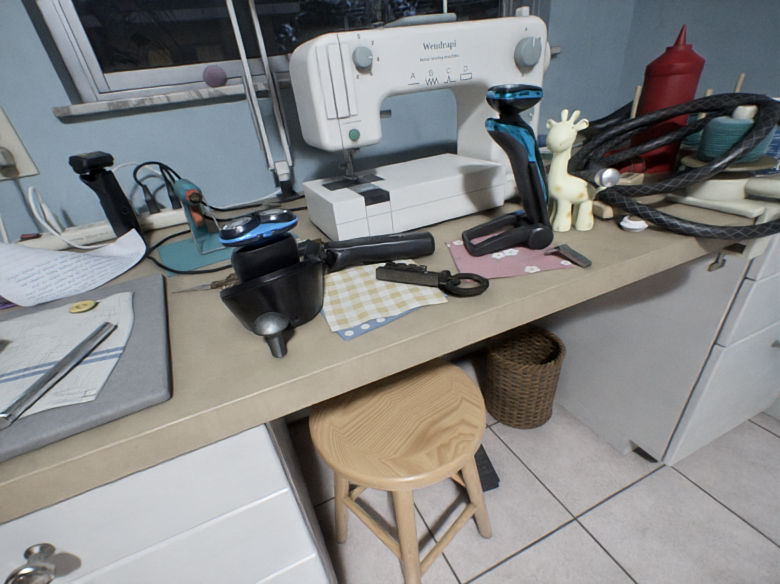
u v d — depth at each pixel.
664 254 0.462
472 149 0.659
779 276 0.660
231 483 0.368
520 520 0.903
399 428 0.616
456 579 0.815
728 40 0.914
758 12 0.855
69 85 0.727
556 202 0.528
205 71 0.772
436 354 0.380
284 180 0.828
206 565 0.407
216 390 0.322
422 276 0.425
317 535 0.596
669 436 0.871
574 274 0.423
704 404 0.802
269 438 0.363
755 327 0.722
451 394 0.667
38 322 0.438
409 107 0.946
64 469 0.277
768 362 0.845
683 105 0.589
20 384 0.340
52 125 0.700
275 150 0.869
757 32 0.866
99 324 0.416
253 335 0.388
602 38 1.076
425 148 1.013
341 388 0.350
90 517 0.321
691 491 0.917
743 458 0.973
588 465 1.003
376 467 0.558
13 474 0.269
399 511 0.615
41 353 0.378
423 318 0.381
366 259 0.485
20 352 0.387
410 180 0.576
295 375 0.328
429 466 0.549
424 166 0.648
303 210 0.755
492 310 0.384
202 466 0.344
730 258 0.655
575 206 0.529
